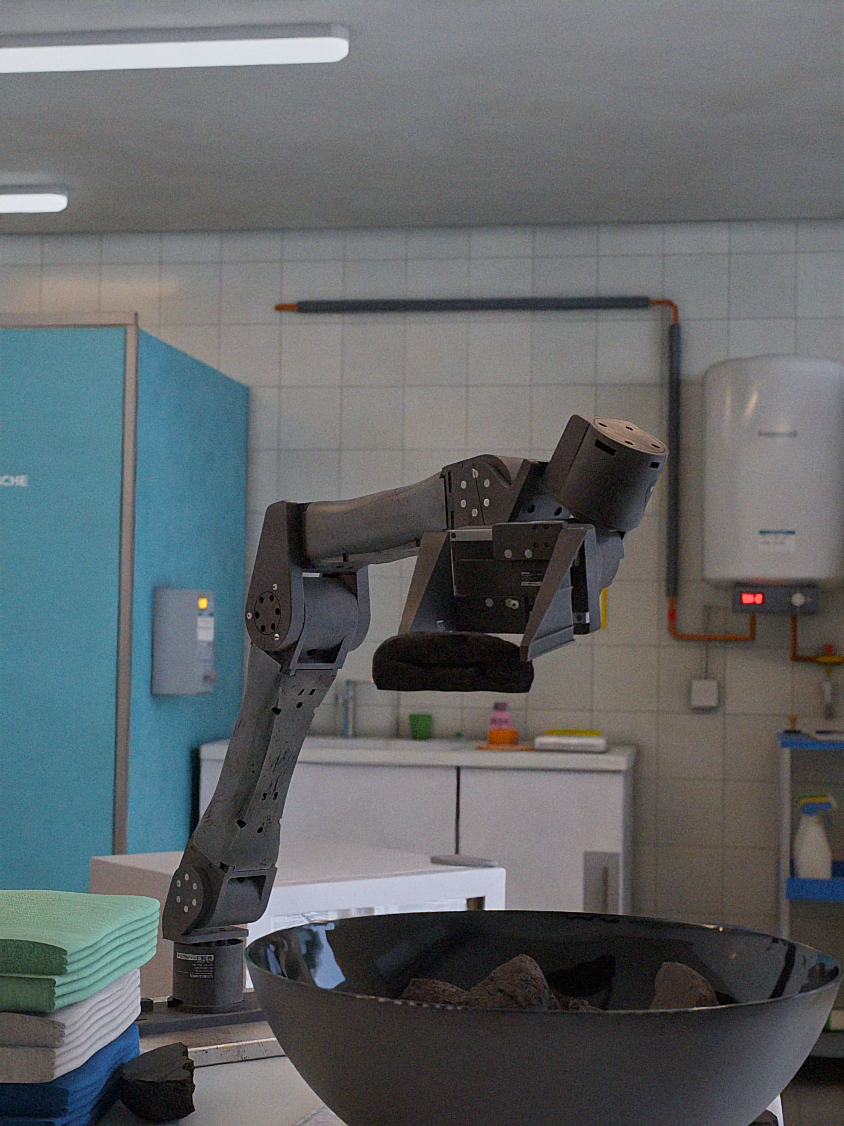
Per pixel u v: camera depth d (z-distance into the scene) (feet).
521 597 4.084
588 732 17.791
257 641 5.055
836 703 18.416
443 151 16.293
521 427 19.044
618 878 16.740
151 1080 4.392
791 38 13.124
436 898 9.302
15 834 15.745
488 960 4.523
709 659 18.635
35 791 15.733
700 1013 3.393
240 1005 5.334
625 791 17.187
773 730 18.504
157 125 15.628
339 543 4.902
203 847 5.262
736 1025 3.441
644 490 4.259
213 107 15.066
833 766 18.395
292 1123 4.435
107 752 15.646
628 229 18.954
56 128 15.781
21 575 15.836
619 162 16.568
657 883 18.623
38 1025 4.172
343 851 10.202
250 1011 5.329
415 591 4.056
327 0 12.496
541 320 19.058
